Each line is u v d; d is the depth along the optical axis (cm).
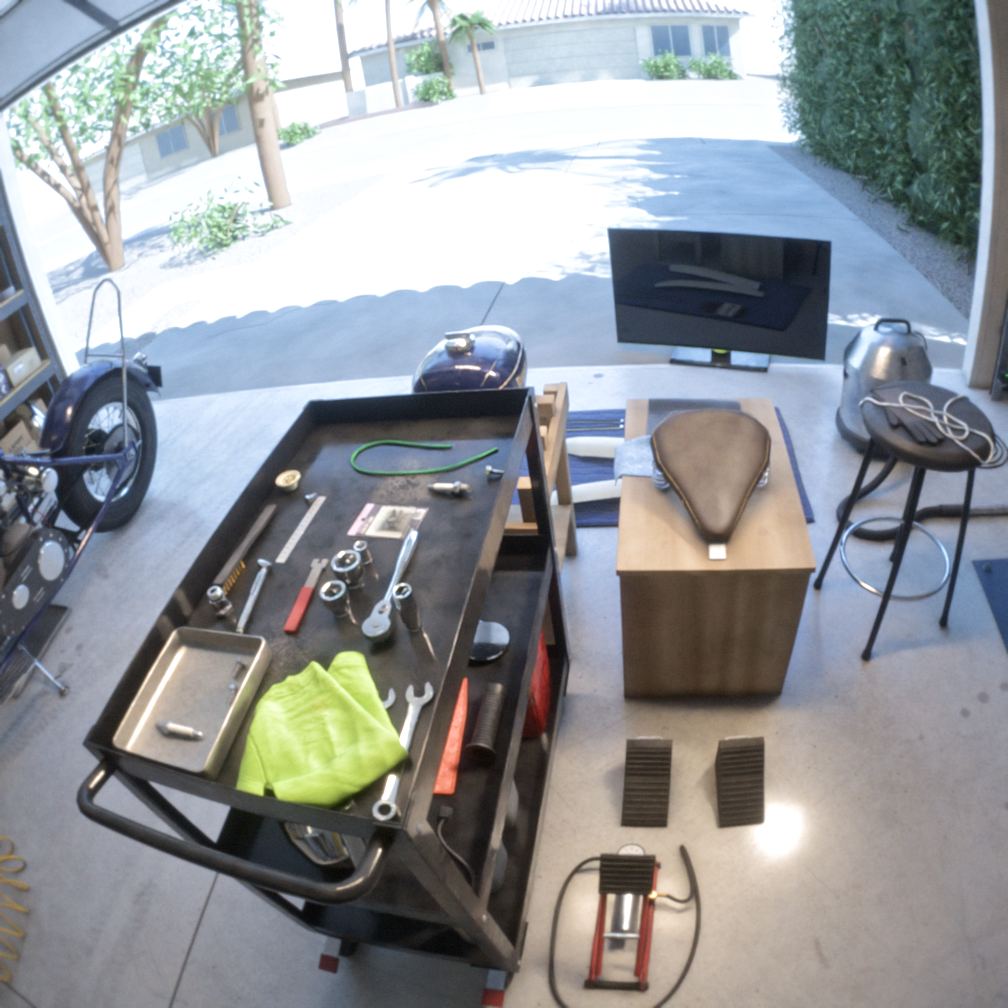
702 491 131.4
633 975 95.5
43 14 158.7
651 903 110.6
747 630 135.0
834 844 113.2
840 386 257.1
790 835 117.8
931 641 149.4
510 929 100.0
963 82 302.3
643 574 127.8
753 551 126.4
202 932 110.3
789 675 151.9
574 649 170.3
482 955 96.0
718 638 137.8
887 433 123.7
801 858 112.7
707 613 133.5
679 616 135.2
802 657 155.4
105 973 96.6
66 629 197.7
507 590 125.0
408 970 104.6
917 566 171.5
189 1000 94.9
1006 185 186.2
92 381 207.0
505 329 156.6
